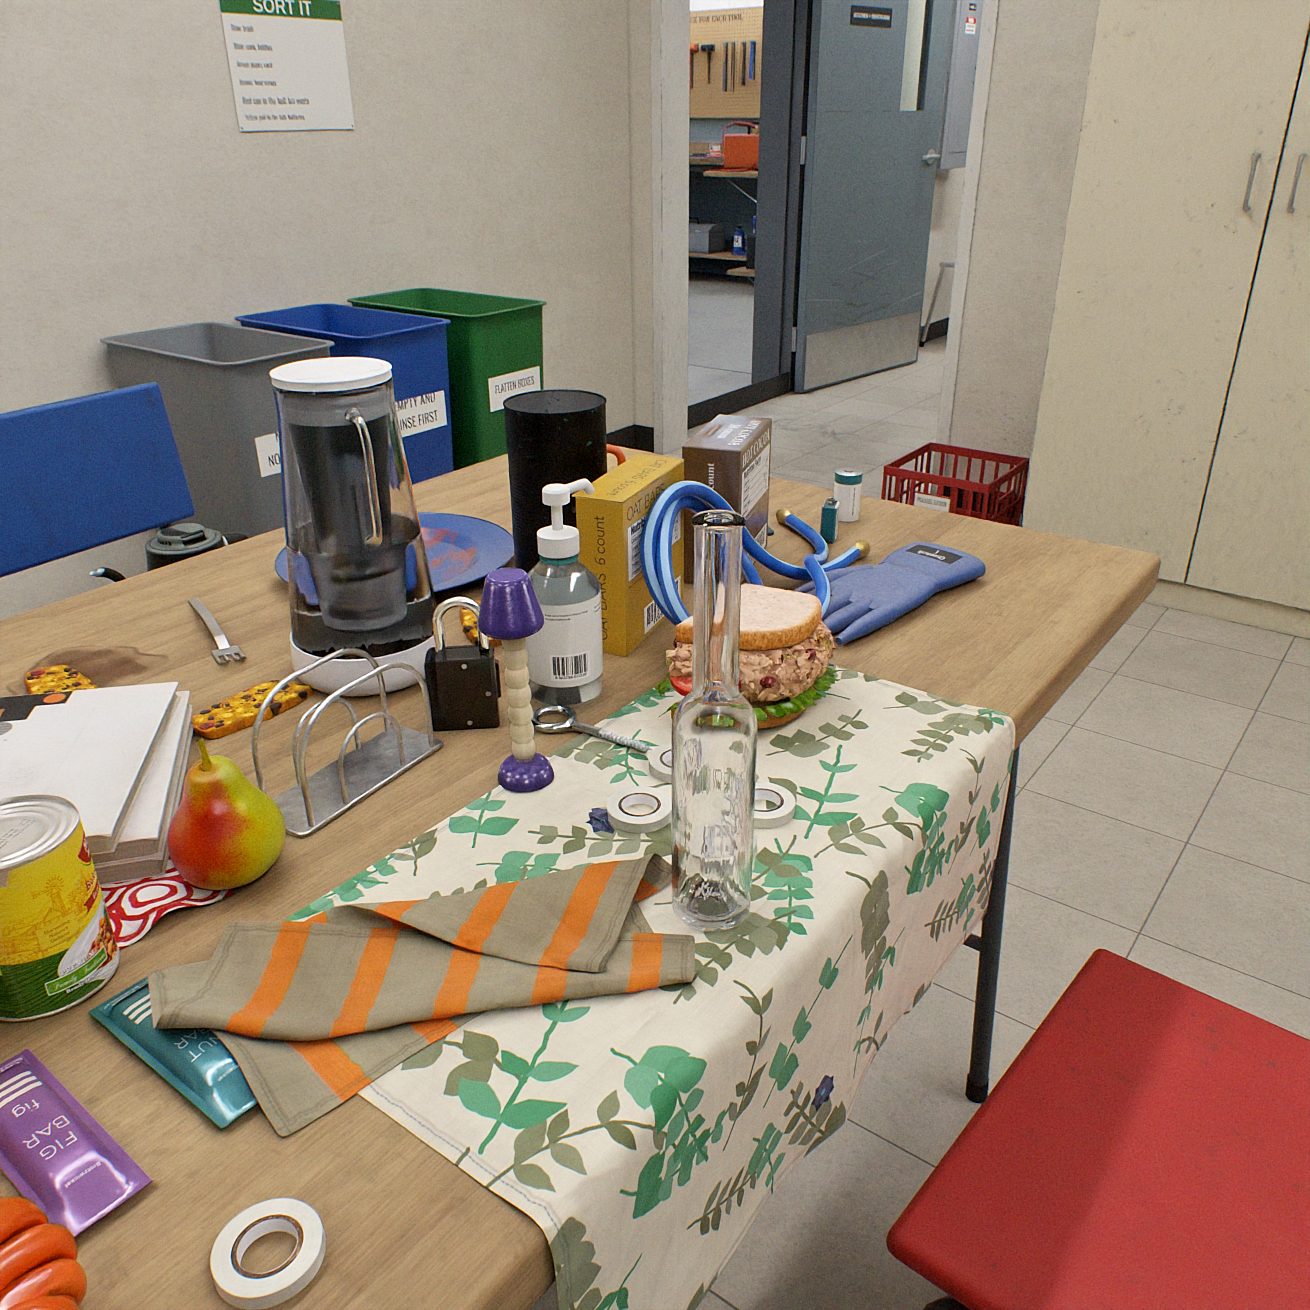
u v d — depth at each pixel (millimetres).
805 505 1400
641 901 699
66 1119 533
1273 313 2529
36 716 829
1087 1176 854
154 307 2668
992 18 3029
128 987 627
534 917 670
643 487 985
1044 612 1096
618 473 1023
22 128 2339
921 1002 1645
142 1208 506
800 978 657
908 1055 1553
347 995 621
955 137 5688
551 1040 594
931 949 873
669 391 4208
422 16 3058
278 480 2468
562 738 883
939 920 869
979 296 3333
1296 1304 761
